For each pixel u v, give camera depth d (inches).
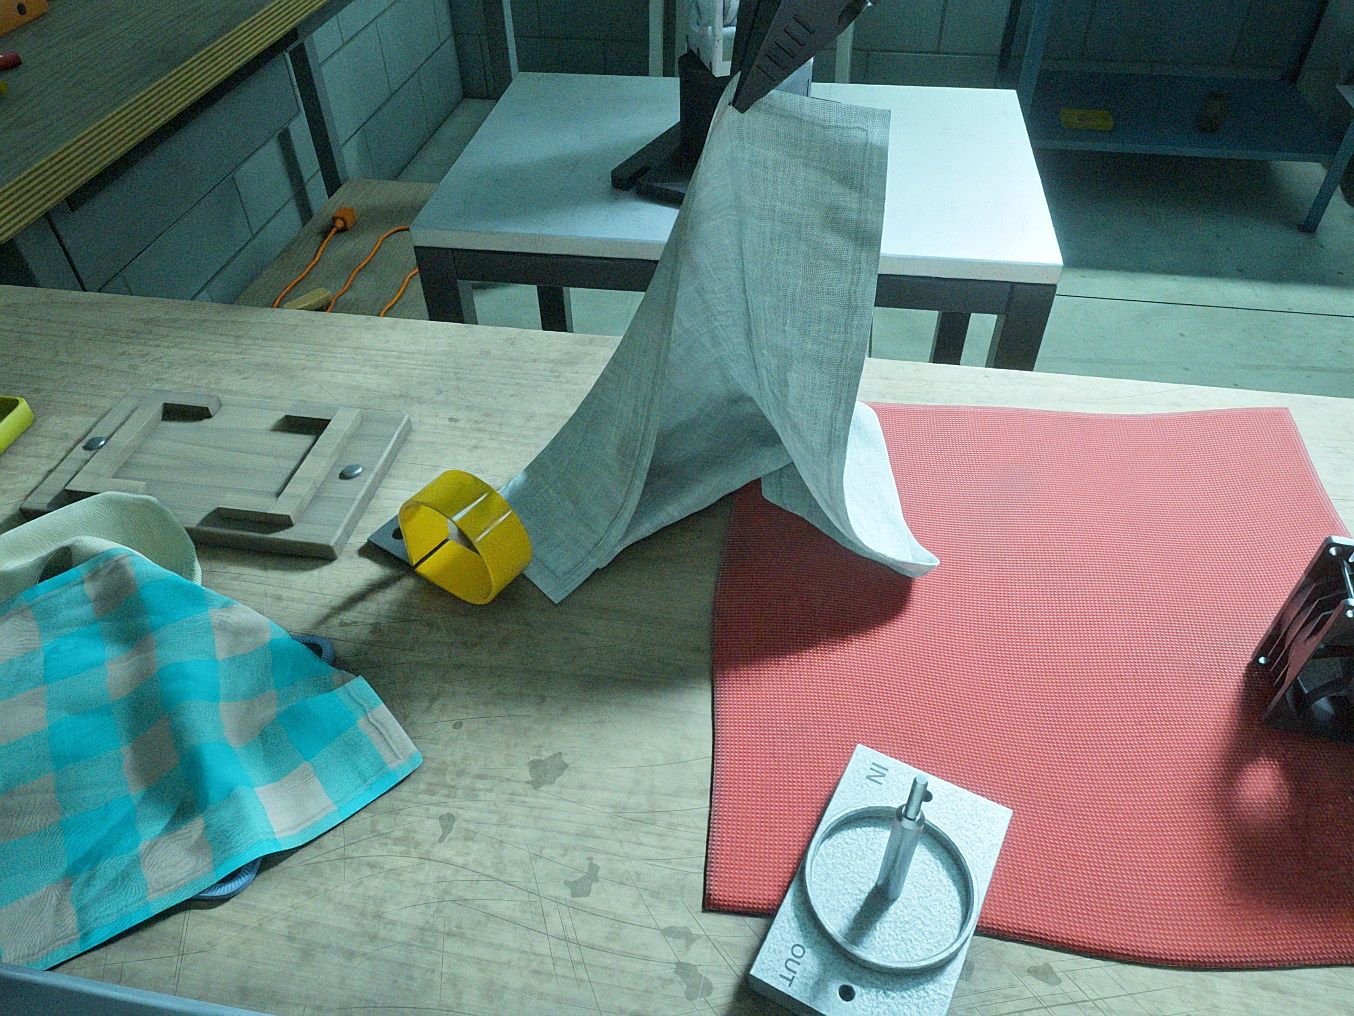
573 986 13.78
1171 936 14.07
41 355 25.46
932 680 17.42
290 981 13.91
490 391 23.95
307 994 13.77
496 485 21.45
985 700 17.09
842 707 17.04
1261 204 102.66
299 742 16.27
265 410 22.80
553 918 14.49
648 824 15.55
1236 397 23.21
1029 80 93.16
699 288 20.24
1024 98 94.34
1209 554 19.50
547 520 20.24
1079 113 100.24
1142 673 17.44
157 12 43.47
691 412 22.47
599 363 24.72
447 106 123.08
